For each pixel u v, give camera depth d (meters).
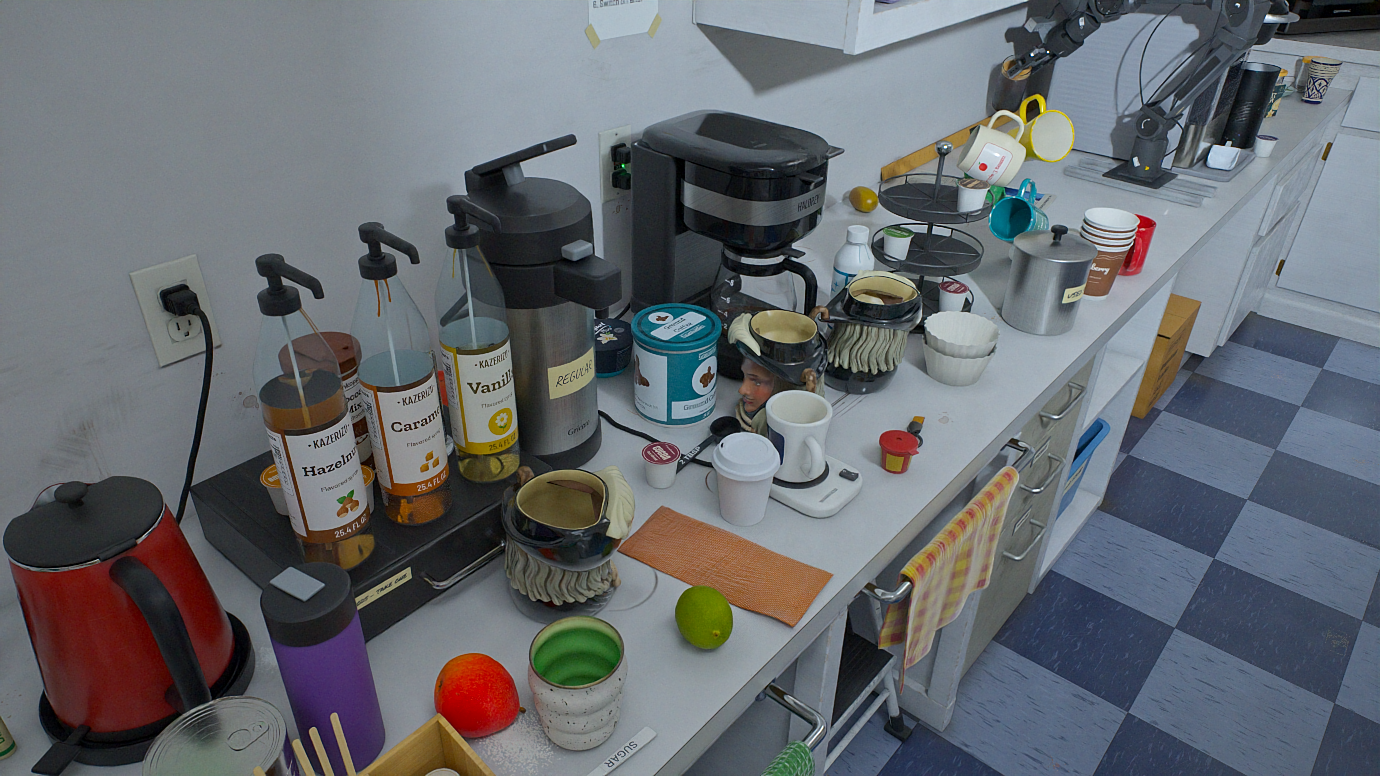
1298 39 3.038
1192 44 2.188
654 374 1.298
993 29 2.410
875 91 2.066
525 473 1.034
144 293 1.017
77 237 0.953
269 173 1.079
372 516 1.038
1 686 0.939
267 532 1.013
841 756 1.805
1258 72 2.366
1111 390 2.117
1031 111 2.767
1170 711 1.914
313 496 0.901
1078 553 2.310
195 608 0.874
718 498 1.206
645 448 1.218
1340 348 3.217
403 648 0.985
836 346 1.405
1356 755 1.840
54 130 0.906
